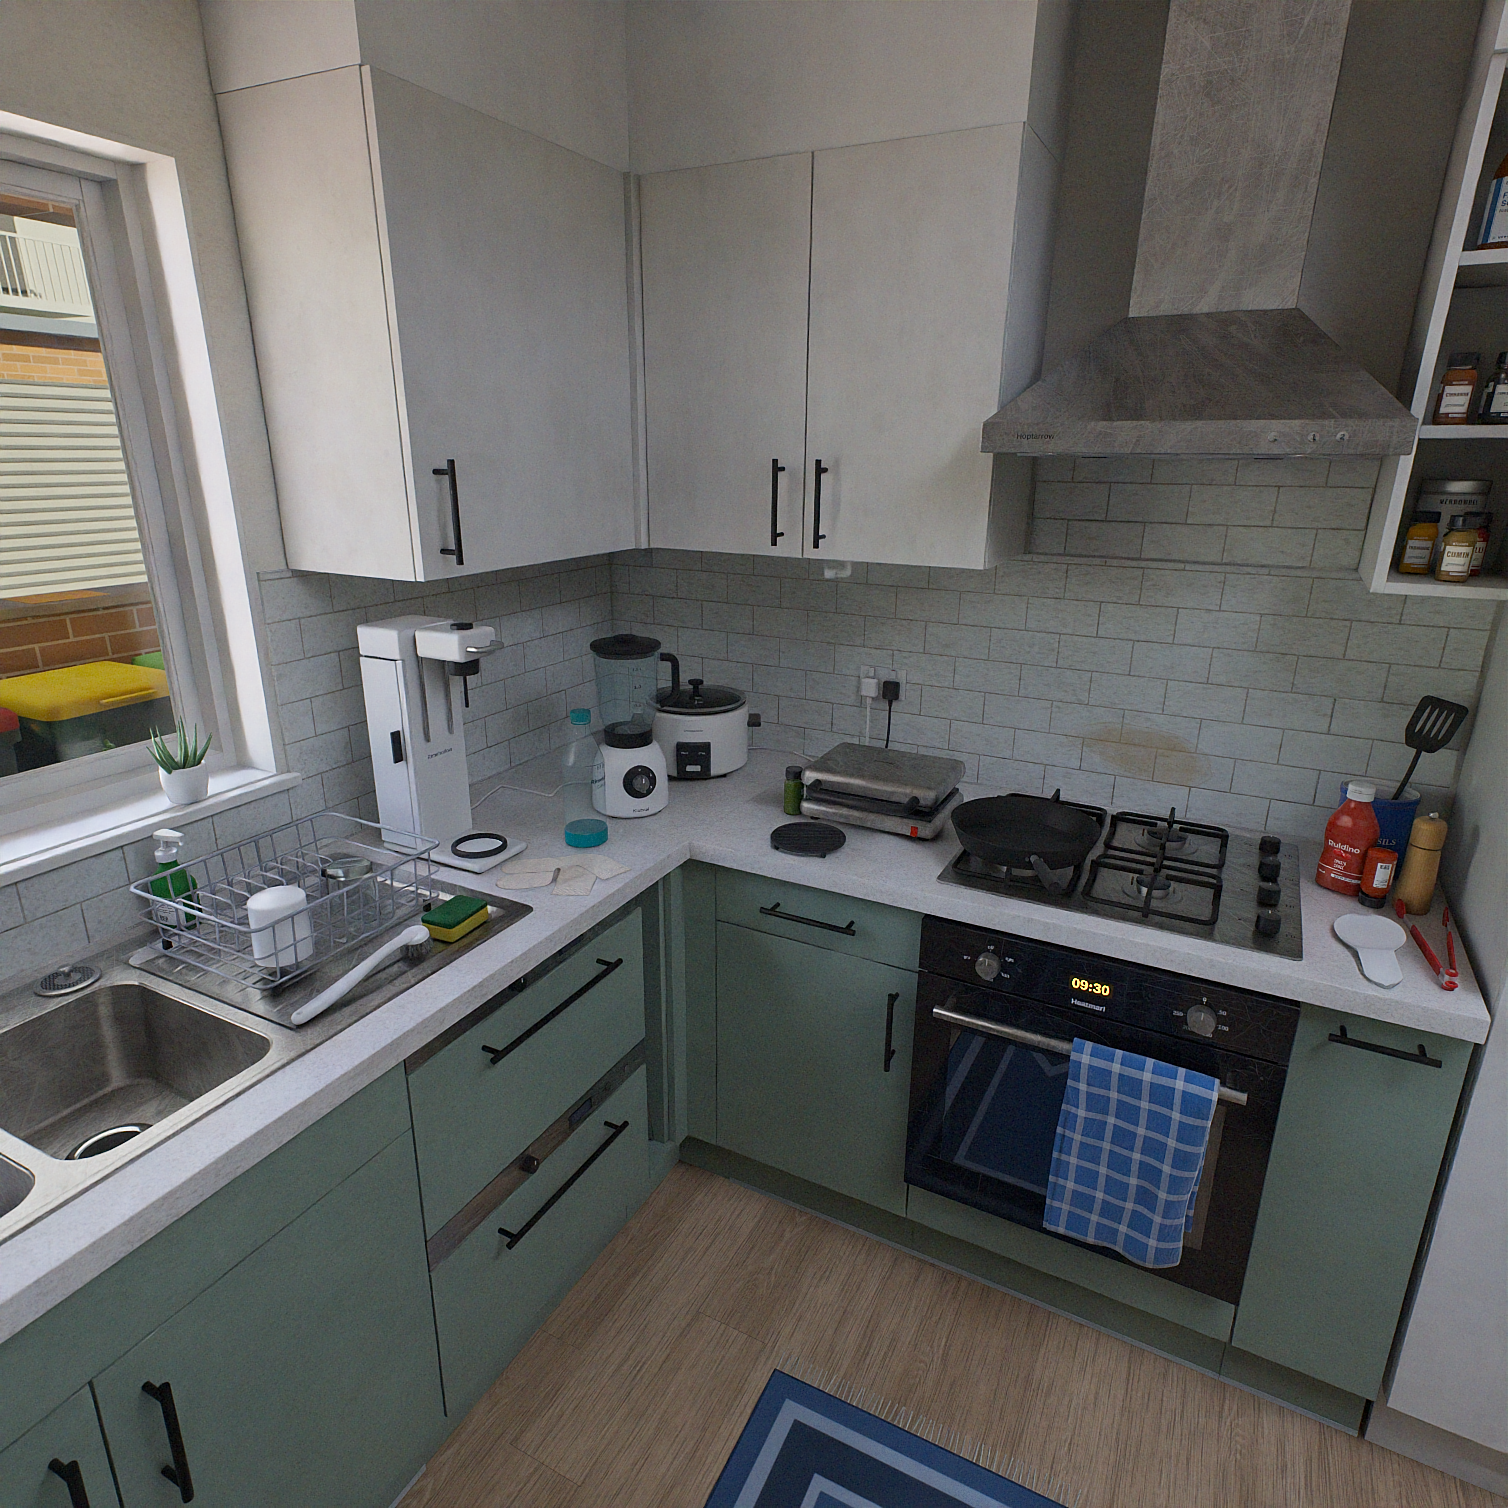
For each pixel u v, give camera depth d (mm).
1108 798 2125
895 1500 1605
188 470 1652
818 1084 1995
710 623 2476
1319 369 1435
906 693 2278
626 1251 2087
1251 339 1522
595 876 1763
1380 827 1746
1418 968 1487
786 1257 2075
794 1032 1986
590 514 1945
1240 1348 1786
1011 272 1645
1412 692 1809
